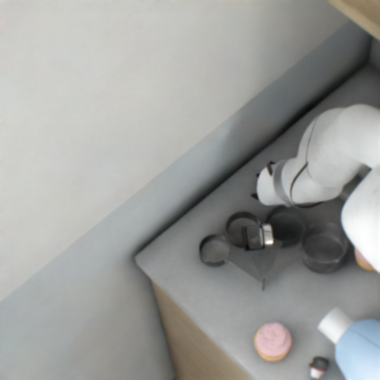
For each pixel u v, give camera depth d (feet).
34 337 5.745
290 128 6.216
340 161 4.799
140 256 5.869
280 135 6.298
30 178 4.549
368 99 6.277
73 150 4.649
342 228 5.866
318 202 5.486
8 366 5.762
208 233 5.910
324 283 5.710
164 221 5.932
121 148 4.960
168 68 4.755
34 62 3.981
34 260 5.111
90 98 4.450
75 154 4.686
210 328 5.627
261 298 5.692
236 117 5.659
